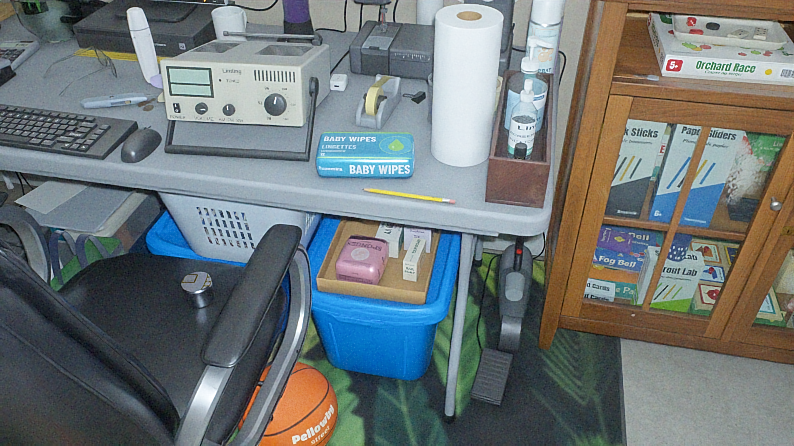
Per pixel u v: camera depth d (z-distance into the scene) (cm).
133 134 129.4
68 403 70.6
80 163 128.6
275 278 109.7
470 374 178.4
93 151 128.6
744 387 175.5
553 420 166.8
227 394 122.4
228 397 122.0
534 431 164.3
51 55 167.6
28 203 197.0
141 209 237.9
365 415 168.2
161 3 175.4
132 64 163.2
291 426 143.4
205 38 167.0
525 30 172.4
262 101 123.4
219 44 140.8
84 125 134.6
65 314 70.5
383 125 138.8
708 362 182.2
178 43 162.8
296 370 150.9
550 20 134.1
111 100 144.1
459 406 170.3
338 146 121.8
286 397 144.9
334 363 178.3
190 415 95.1
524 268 197.4
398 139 123.7
